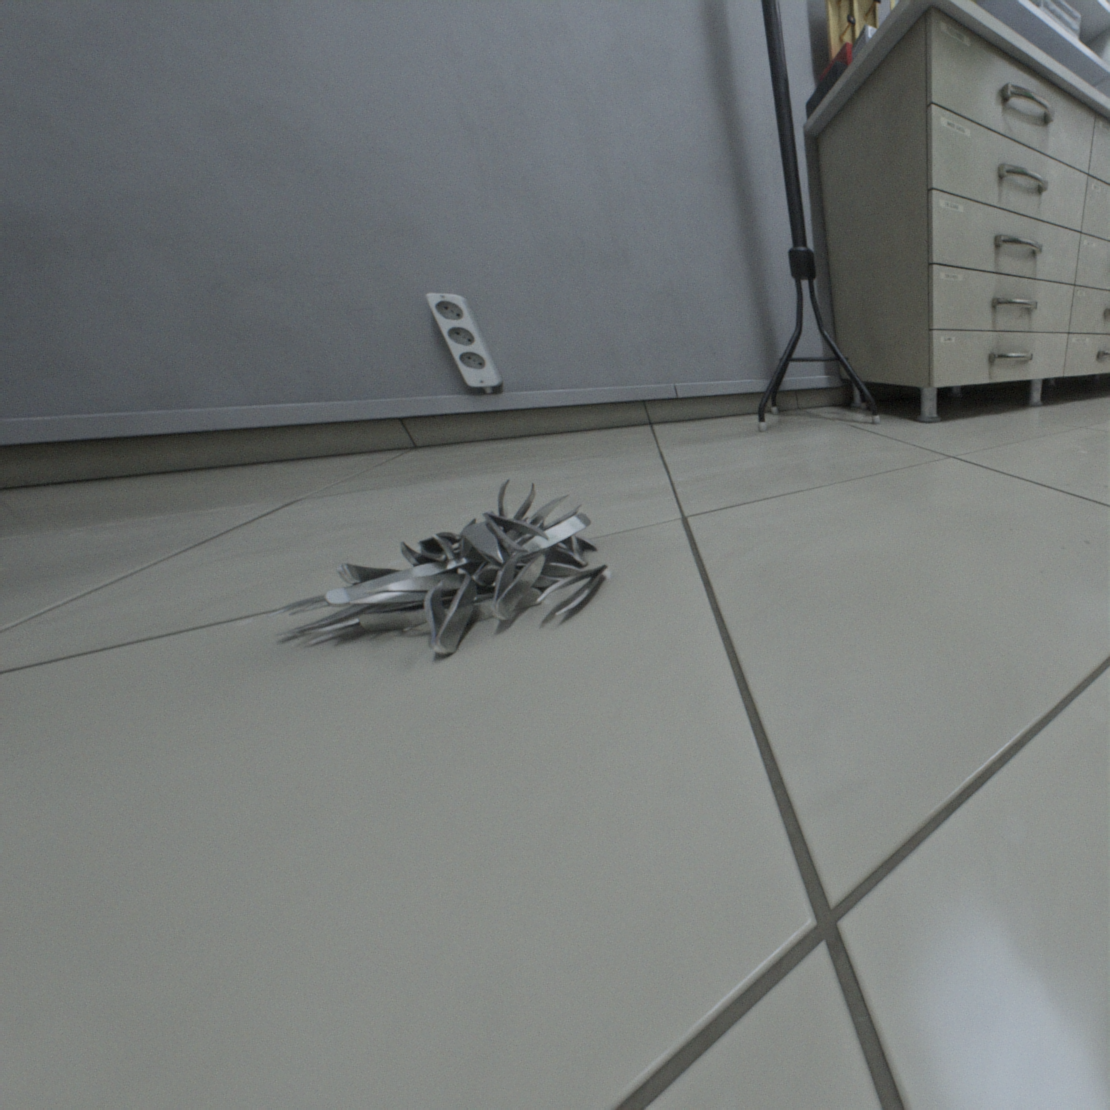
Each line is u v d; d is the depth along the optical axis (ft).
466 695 0.747
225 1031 0.376
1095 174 3.675
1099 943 0.424
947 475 2.026
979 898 0.460
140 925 0.448
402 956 0.422
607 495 1.810
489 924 0.444
